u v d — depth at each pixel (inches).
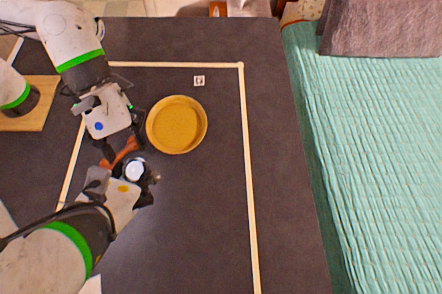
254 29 53.88
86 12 24.37
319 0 64.22
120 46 52.10
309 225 34.72
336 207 44.55
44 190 37.74
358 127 51.22
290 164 39.04
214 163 39.34
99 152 40.58
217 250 33.41
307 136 53.10
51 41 21.37
